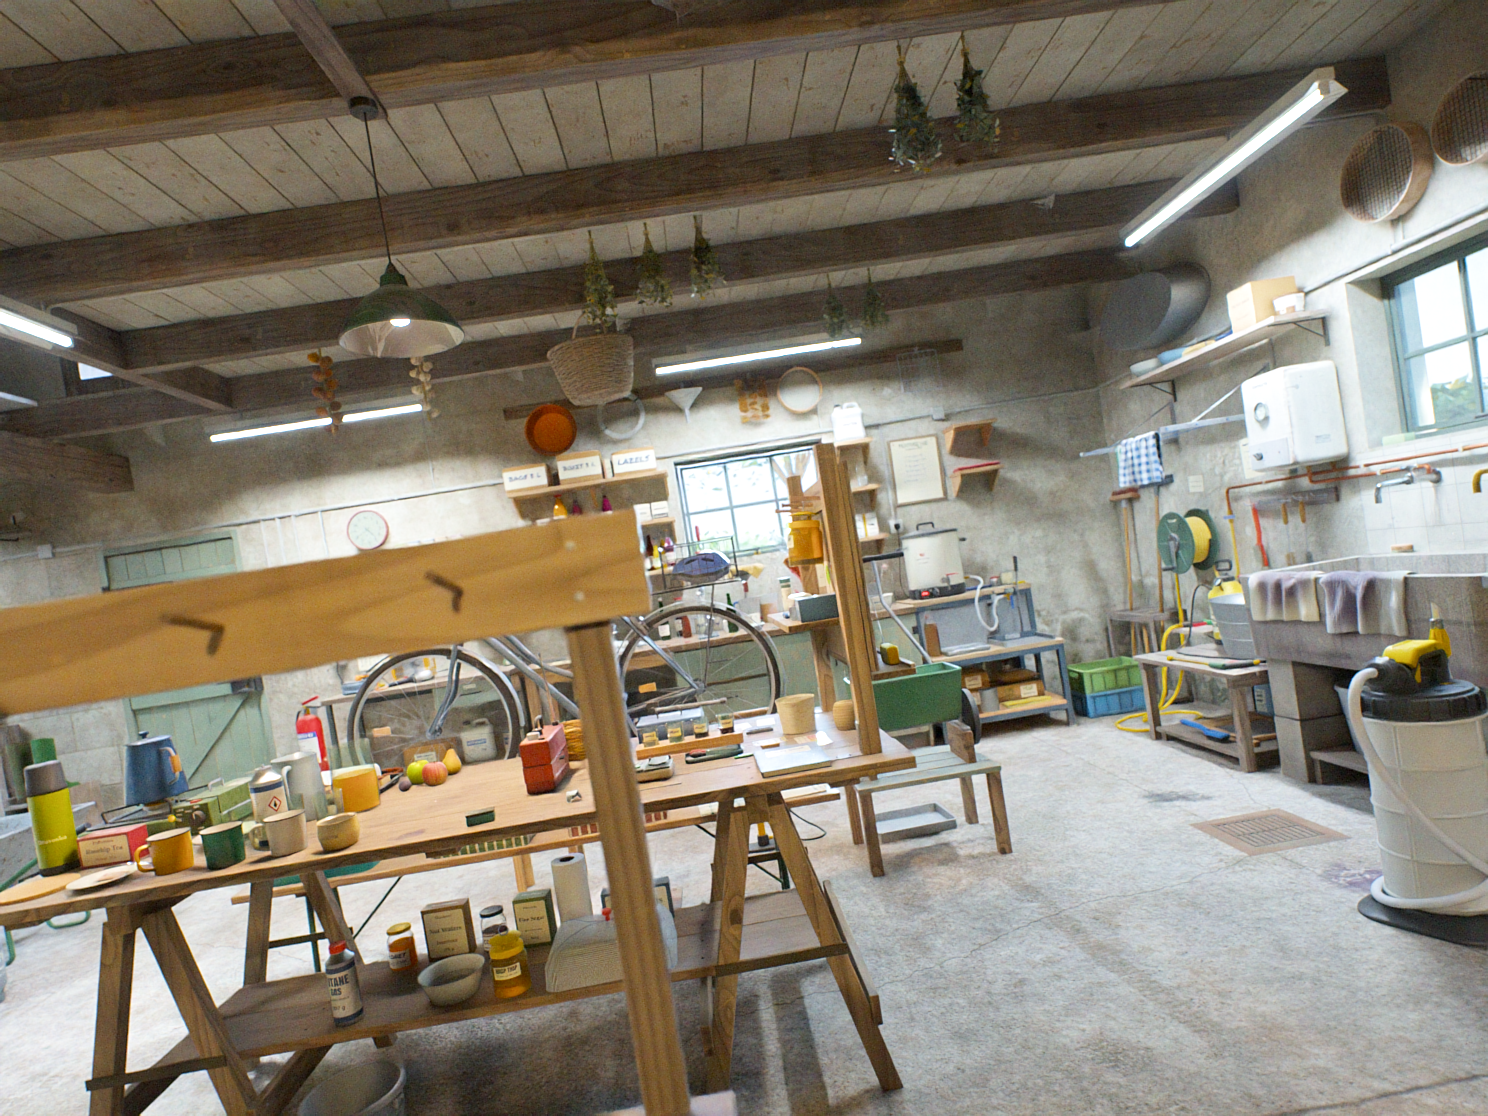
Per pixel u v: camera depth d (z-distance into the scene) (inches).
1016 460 217.19
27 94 80.99
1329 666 130.61
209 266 115.19
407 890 150.69
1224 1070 69.27
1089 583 218.59
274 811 74.07
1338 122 131.37
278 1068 94.83
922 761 131.11
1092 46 107.22
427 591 27.61
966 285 188.43
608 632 28.63
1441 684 86.23
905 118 89.45
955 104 116.22
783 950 81.31
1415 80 117.54
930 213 153.80
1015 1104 69.28
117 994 70.68
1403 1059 67.16
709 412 213.66
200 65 81.60
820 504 80.39
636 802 28.78
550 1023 94.99
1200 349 157.08
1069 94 118.47
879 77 106.49
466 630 27.68
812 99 109.13
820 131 117.66
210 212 113.13
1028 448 217.26
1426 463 125.34
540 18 82.87
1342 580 113.89
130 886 69.47
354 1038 79.34
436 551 27.59
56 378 206.84
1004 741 187.34
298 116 84.12
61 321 117.30
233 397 182.22
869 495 215.16
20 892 71.72
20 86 80.95
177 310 143.16
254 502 209.37
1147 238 150.09
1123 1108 66.79
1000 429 216.86
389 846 68.97
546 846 105.01
